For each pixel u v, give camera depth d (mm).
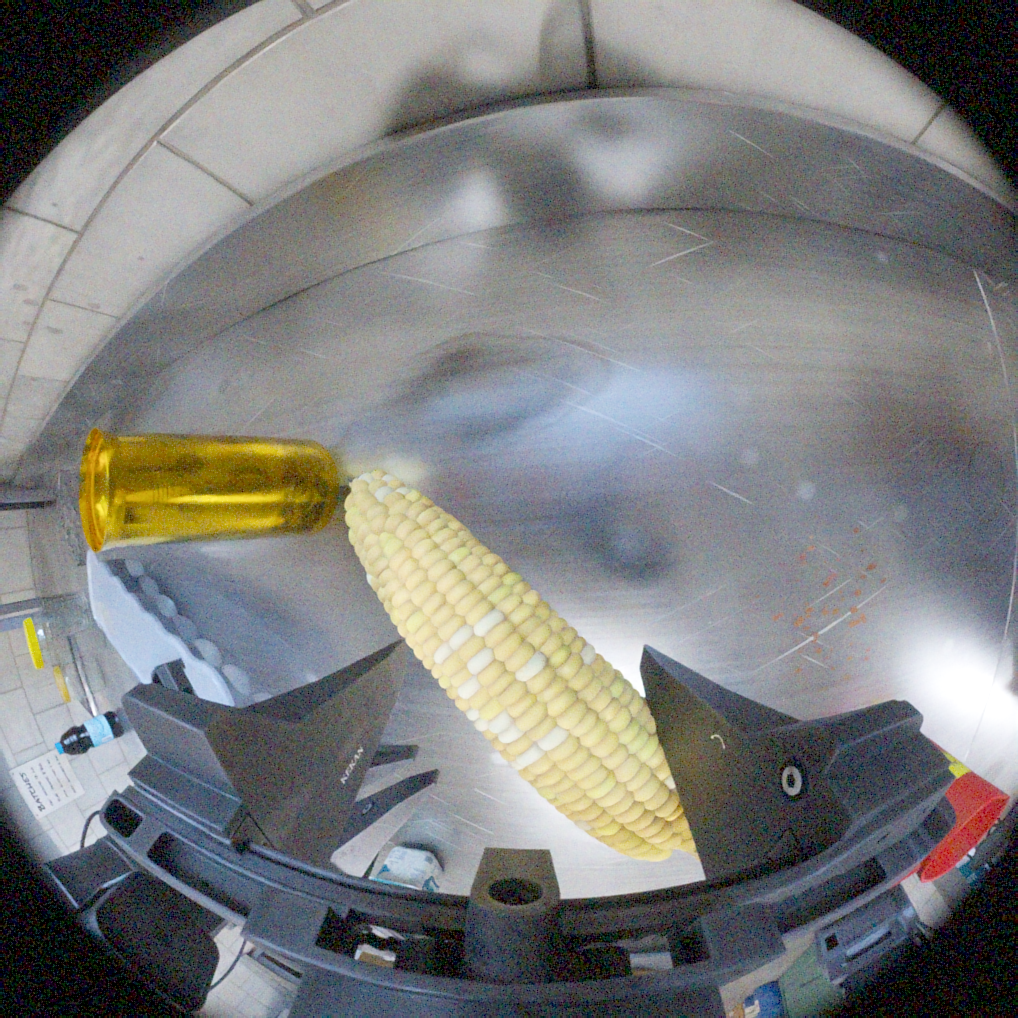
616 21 60
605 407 196
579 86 101
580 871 214
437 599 103
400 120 115
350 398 230
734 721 65
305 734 64
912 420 150
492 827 227
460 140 126
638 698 102
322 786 66
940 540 148
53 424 281
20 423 239
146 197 96
